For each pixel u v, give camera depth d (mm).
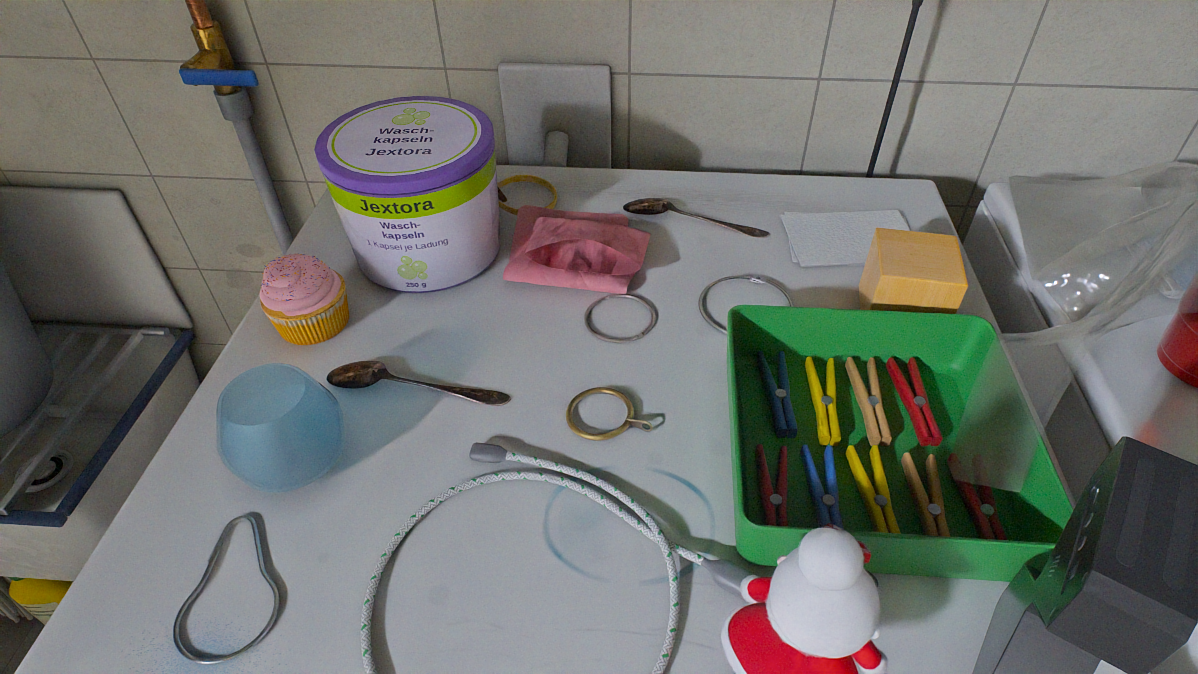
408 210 538
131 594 416
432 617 405
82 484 898
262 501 460
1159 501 280
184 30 787
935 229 662
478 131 572
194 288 1053
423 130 573
